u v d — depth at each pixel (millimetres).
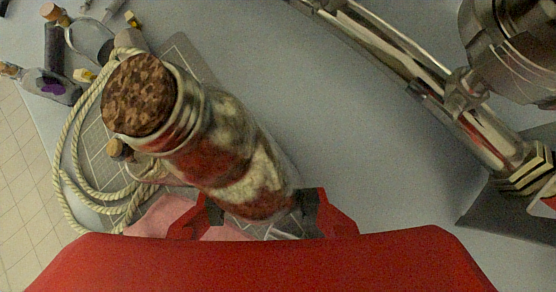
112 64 256
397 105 244
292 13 289
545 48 76
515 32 84
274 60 277
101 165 282
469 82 144
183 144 66
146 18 333
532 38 78
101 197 262
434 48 251
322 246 103
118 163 278
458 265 88
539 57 76
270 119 261
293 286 86
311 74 266
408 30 261
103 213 259
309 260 97
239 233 235
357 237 108
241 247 101
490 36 87
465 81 148
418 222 215
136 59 56
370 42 199
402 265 93
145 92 53
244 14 300
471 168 216
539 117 214
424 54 183
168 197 249
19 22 402
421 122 236
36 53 373
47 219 1315
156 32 320
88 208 275
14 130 1556
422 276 88
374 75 255
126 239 97
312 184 240
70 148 303
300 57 272
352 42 213
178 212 249
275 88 268
